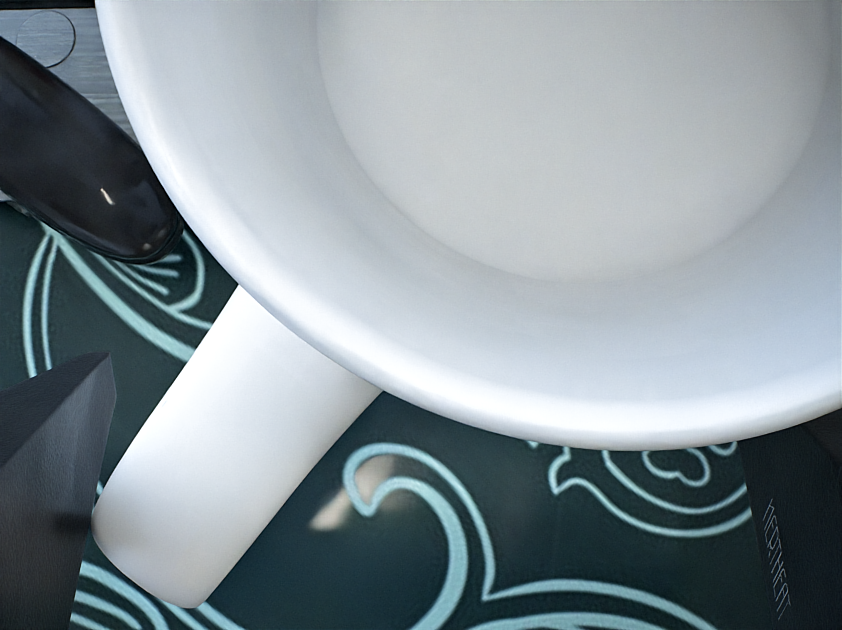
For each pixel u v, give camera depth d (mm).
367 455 223
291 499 224
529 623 220
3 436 111
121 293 227
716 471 218
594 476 220
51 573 117
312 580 223
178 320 226
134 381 227
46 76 201
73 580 125
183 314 226
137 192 197
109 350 227
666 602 218
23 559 109
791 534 110
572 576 220
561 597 220
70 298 228
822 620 100
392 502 222
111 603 225
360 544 223
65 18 217
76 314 228
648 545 219
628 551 219
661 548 219
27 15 218
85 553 226
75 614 226
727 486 218
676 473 219
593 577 219
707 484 218
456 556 221
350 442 223
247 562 224
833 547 98
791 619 109
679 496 219
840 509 96
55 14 217
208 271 226
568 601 219
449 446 222
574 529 220
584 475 220
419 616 221
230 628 224
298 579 223
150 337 227
